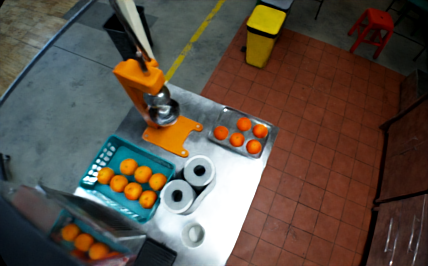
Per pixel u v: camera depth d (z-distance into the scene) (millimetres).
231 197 947
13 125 2090
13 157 1946
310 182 1885
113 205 853
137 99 807
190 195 732
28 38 2625
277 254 1655
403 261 1139
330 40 2578
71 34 2619
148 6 2809
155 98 715
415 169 1399
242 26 2648
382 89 2297
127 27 566
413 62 2483
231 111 1116
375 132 2083
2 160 1821
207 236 883
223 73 2353
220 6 2801
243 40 2551
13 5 3020
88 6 2843
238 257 1647
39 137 2037
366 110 2184
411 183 1386
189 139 1055
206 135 1064
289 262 1630
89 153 1978
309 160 1966
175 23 2666
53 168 1913
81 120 2116
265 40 1993
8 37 2667
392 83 2335
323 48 2520
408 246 1117
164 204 720
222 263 842
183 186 744
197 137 1060
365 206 1797
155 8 2790
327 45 2542
